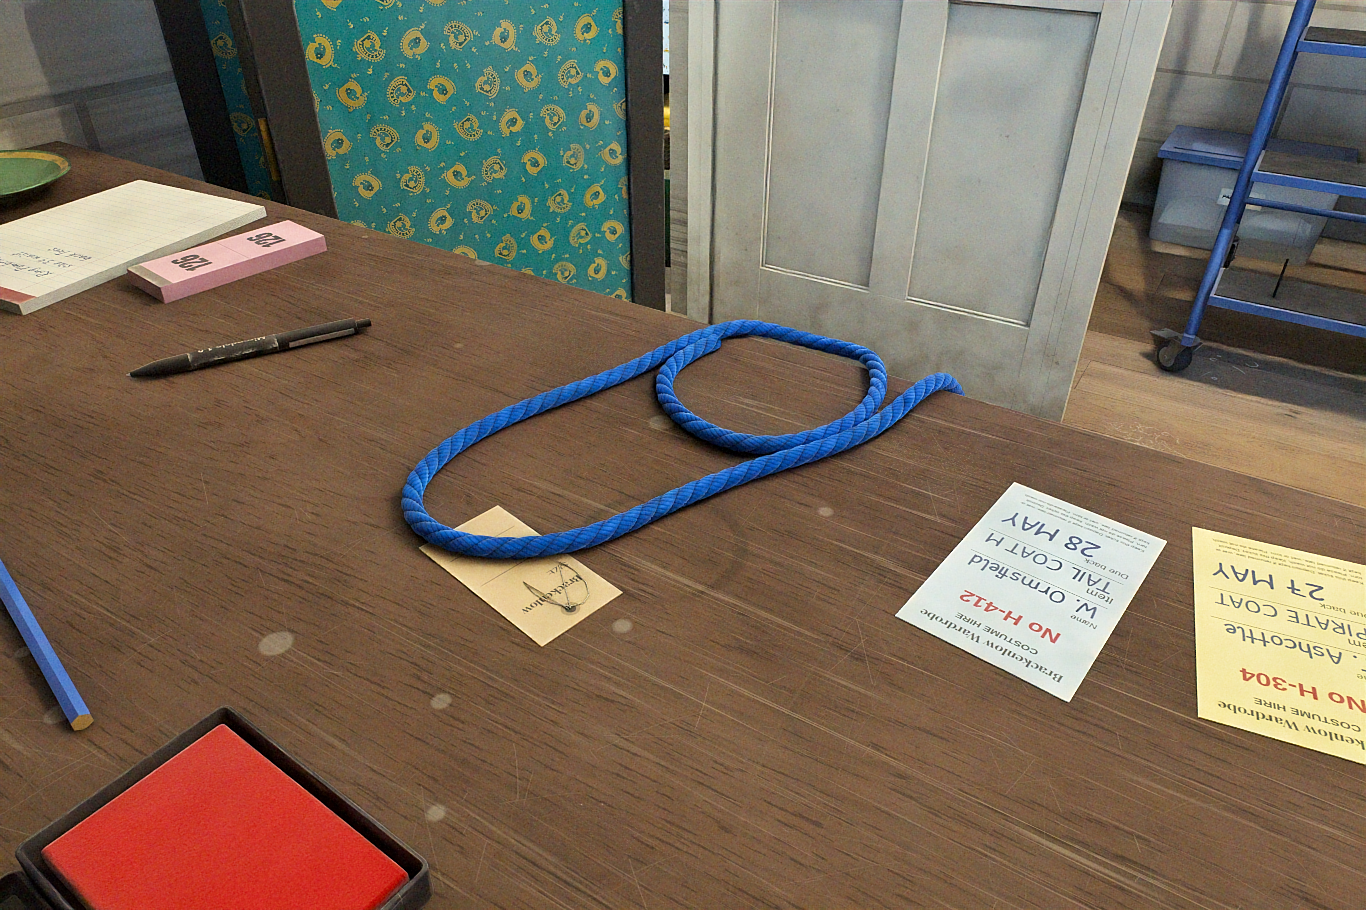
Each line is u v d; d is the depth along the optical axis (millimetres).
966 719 362
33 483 483
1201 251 3044
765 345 612
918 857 314
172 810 311
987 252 2056
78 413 538
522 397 556
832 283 2271
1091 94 1797
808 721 360
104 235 737
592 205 1123
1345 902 303
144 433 522
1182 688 375
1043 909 300
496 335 621
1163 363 2385
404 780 337
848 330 2304
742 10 2053
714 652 389
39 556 436
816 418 539
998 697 371
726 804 330
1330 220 3111
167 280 659
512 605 411
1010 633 399
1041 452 512
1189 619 407
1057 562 437
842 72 2024
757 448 502
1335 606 414
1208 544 448
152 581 423
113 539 447
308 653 387
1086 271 1958
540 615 406
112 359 590
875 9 1929
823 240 2236
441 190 1032
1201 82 3119
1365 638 398
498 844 317
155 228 750
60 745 349
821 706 366
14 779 337
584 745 350
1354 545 449
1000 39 1842
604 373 559
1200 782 339
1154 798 334
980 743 352
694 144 2328
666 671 381
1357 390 2320
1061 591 420
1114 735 356
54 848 300
